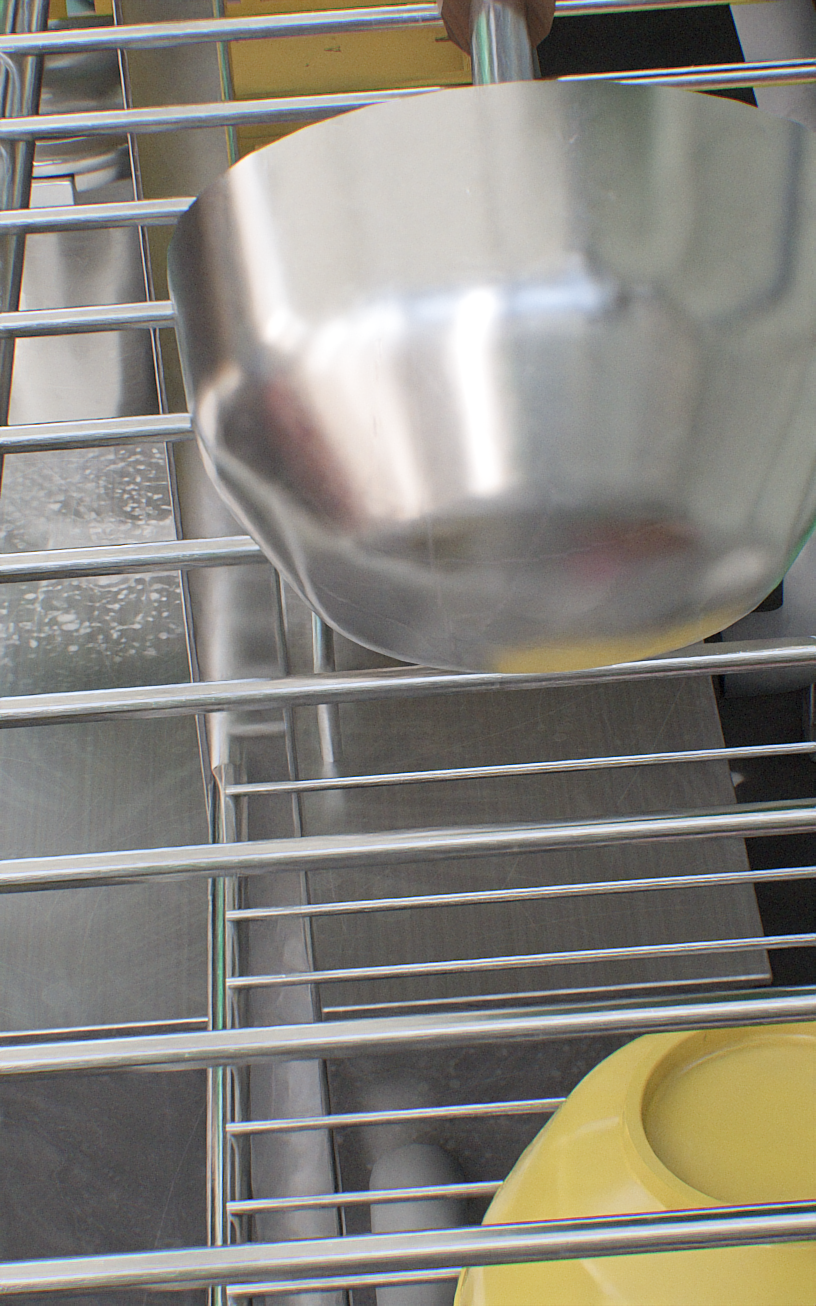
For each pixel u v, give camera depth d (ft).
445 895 3.220
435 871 4.839
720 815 1.177
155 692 1.257
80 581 5.511
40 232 1.584
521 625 1.163
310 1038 1.095
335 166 1.113
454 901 3.218
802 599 5.459
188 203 1.580
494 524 1.109
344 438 1.116
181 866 1.175
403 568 1.134
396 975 3.140
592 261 1.087
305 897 3.532
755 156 1.118
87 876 1.175
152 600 5.453
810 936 3.141
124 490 5.732
